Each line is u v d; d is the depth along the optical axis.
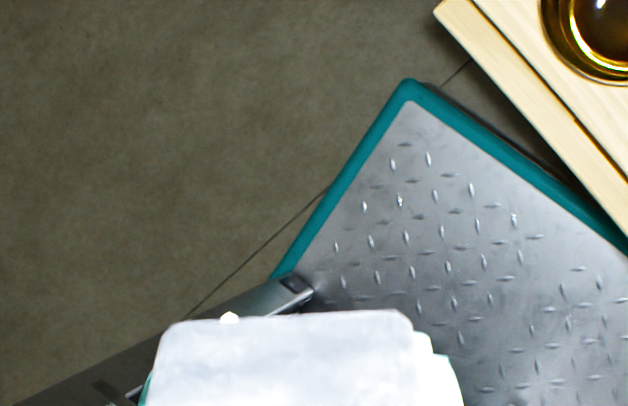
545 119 0.712
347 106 1.462
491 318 1.326
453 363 1.352
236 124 1.513
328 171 1.490
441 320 1.345
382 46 1.429
